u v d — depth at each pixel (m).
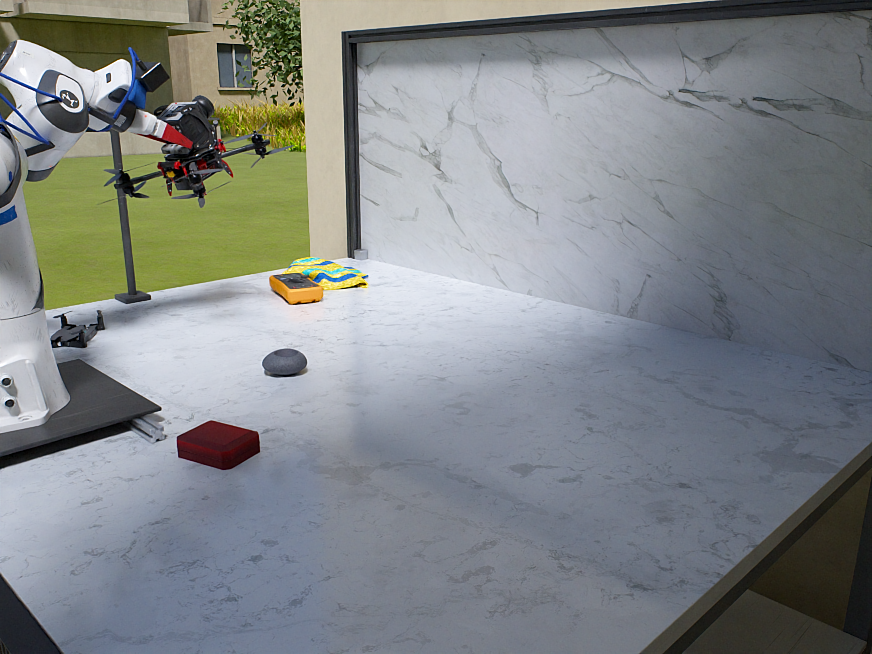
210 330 1.549
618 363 1.371
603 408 1.173
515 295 1.834
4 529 0.839
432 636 0.676
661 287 1.583
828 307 1.360
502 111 1.780
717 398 1.214
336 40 2.457
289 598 0.726
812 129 1.320
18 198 0.976
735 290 1.474
